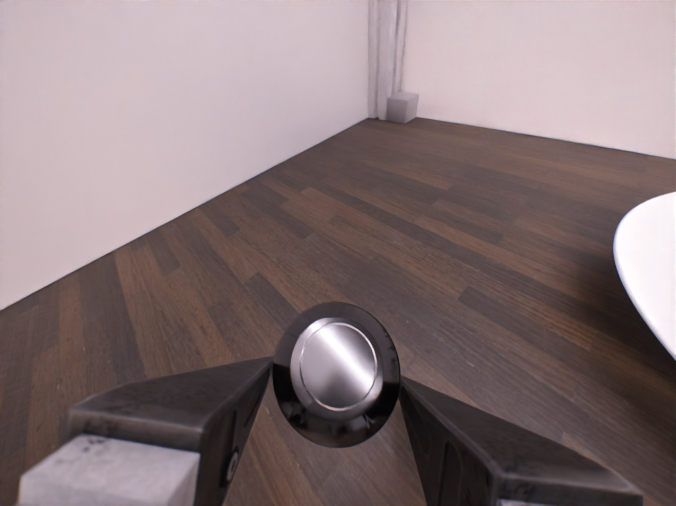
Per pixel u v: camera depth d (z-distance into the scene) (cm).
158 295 19.2
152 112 21.3
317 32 28.2
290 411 7.6
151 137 22.1
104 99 18.8
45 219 19.7
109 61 18.0
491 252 17.7
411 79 36.2
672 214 13.6
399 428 11.2
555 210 19.8
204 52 21.8
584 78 23.7
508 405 11.2
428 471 5.9
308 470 10.6
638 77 21.3
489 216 20.4
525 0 23.5
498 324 13.9
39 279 21.3
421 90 36.1
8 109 15.8
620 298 14.0
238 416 5.7
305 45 28.0
